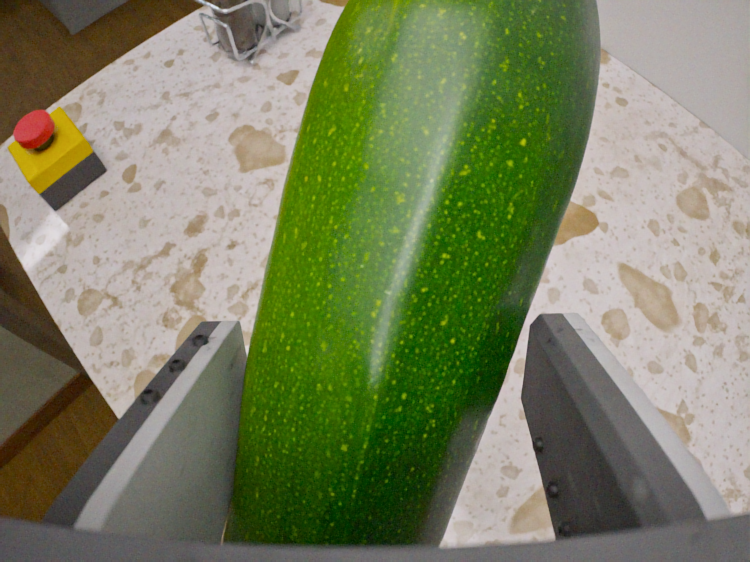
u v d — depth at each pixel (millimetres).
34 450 1071
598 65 82
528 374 93
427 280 72
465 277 73
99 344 413
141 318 423
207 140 496
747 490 364
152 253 447
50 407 1060
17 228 459
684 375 404
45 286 434
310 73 531
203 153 490
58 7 1509
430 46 69
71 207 467
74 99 527
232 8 457
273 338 79
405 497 77
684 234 457
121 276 438
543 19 70
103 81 536
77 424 1098
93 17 1645
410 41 69
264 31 514
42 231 457
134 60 548
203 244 450
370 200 71
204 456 74
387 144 70
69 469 1057
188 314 424
